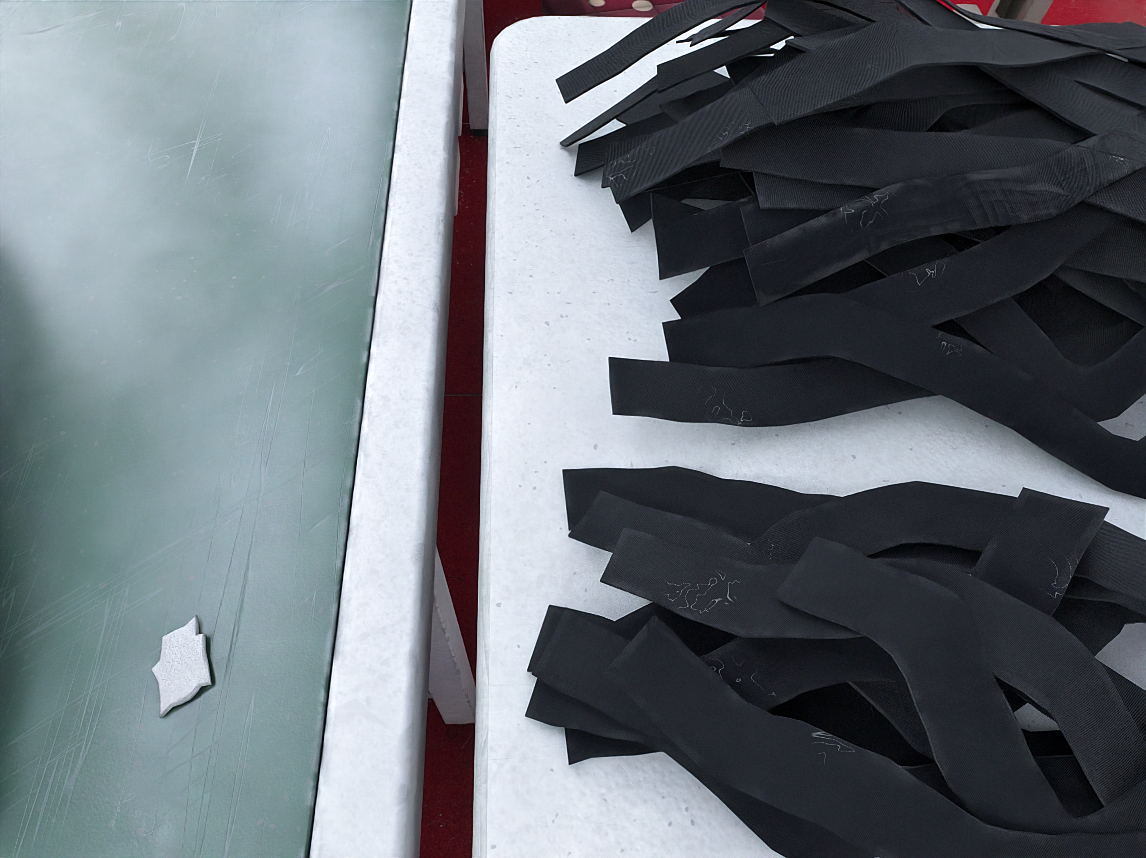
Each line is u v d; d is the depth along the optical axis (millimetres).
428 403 324
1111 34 386
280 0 478
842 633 236
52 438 307
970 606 235
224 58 444
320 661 266
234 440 311
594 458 325
